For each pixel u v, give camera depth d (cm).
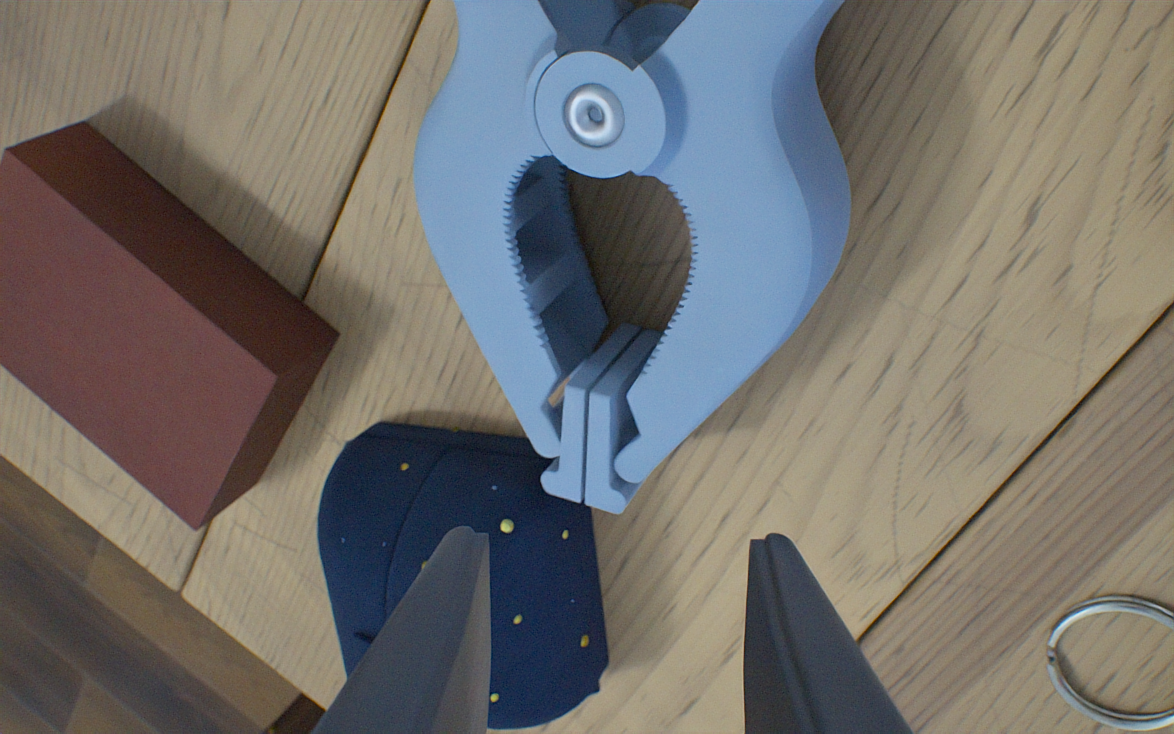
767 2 20.1
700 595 29.8
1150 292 22.8
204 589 37.1
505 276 24.7
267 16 28.1
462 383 30.1
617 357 26.3
